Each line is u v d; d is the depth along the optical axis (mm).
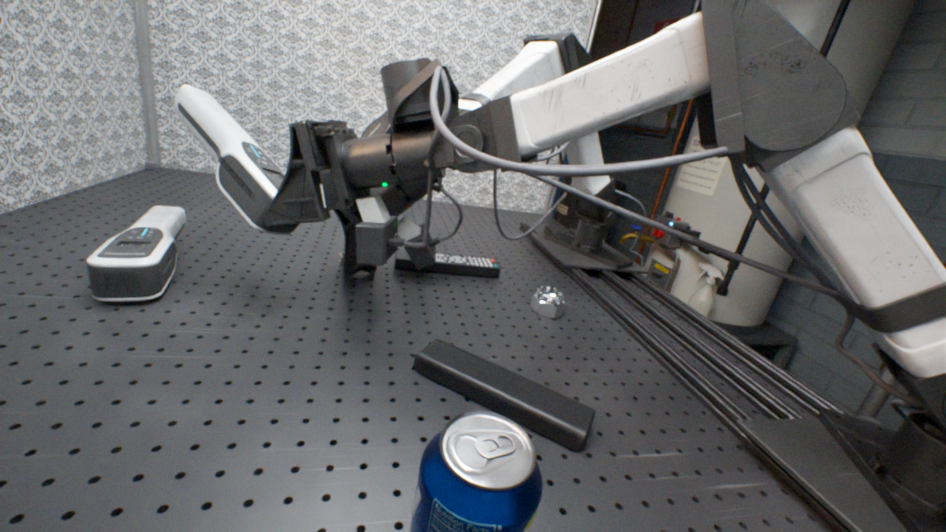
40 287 463
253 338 446
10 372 341
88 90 790
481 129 385
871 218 297
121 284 445
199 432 319
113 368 366
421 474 195
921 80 1532
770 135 291
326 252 707
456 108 443
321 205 422
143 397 341
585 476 345
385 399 390
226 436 320
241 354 415
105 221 667
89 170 812
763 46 280
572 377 480
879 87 1655
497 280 724
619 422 418
